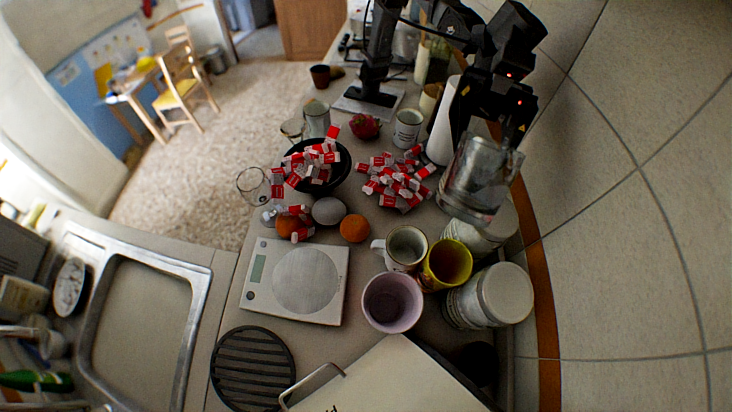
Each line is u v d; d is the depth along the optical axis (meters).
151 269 0.462
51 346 0.216
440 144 0.536
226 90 2.465
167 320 0.399
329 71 0.751
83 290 0.366
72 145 1.008
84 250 0.430
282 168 0.463
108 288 0.413
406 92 0.802
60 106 0.827
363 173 0.585
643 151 0.137
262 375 0.334
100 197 1.346
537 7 0.279
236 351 0.354
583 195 0.230
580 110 0.230
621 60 0.146
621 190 0.168
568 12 0.210
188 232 1.429
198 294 0.405
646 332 0.106
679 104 0.086
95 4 0.927
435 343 0.373
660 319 0.095
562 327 0.227
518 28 0.195
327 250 0.447
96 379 0.262
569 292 0.231
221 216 1.509
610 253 0.176
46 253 0.396
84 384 0.233
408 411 0.204
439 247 0.382
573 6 0.196
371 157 0.558
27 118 0.580
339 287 0.408
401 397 0.223
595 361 0.156
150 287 0.436
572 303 0.221
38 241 0.362
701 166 0.071
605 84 0.179
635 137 0.146
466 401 0.194
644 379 0.087
